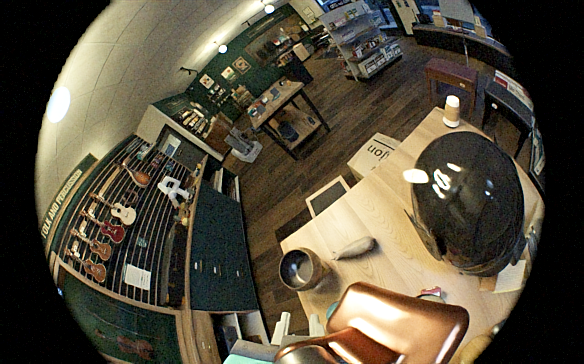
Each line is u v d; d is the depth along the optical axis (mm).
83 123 510
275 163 2447
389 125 1410
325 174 1684
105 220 730
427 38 1206
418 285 222
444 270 194
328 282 372
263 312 1242
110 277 489
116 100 1066
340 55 1947
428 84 951
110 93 815
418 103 1239
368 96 1837
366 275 321
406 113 1312
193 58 2883
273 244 1652
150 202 1426
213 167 2629
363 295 52
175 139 6035
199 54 2994
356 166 877
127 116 1744
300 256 419
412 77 1425
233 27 3000
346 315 50
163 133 3142
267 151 2839
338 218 460
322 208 933
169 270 827
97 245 505
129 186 1226
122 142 1343
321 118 1819
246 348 71
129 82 1119
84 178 586
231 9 1769
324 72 3282
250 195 2457
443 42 944
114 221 835
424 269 233
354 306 51
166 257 975
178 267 915
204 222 1490
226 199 2112
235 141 2687
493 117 460
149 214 1314
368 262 337
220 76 5125
